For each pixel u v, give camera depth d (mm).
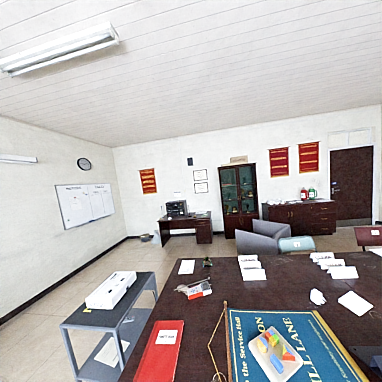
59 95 1647
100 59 1258
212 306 915
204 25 1078
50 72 1324
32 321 1683
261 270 1117
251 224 3243
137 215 4059
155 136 3450
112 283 1055
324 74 1812
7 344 1425
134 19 985
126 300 982
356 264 1129
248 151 3430
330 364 569
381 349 580
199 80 1681
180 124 2905
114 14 941
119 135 3115
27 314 1794
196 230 3174
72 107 1909
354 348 600
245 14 1031
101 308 918
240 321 795
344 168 3185
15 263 1855
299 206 2976
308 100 2477
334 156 3184
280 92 2129
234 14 1024
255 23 1102
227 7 976
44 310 1838
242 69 1579
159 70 1463
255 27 1133
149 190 3897
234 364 604
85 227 2912
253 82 1827
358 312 755
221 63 1464
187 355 664
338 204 3292
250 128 3346
